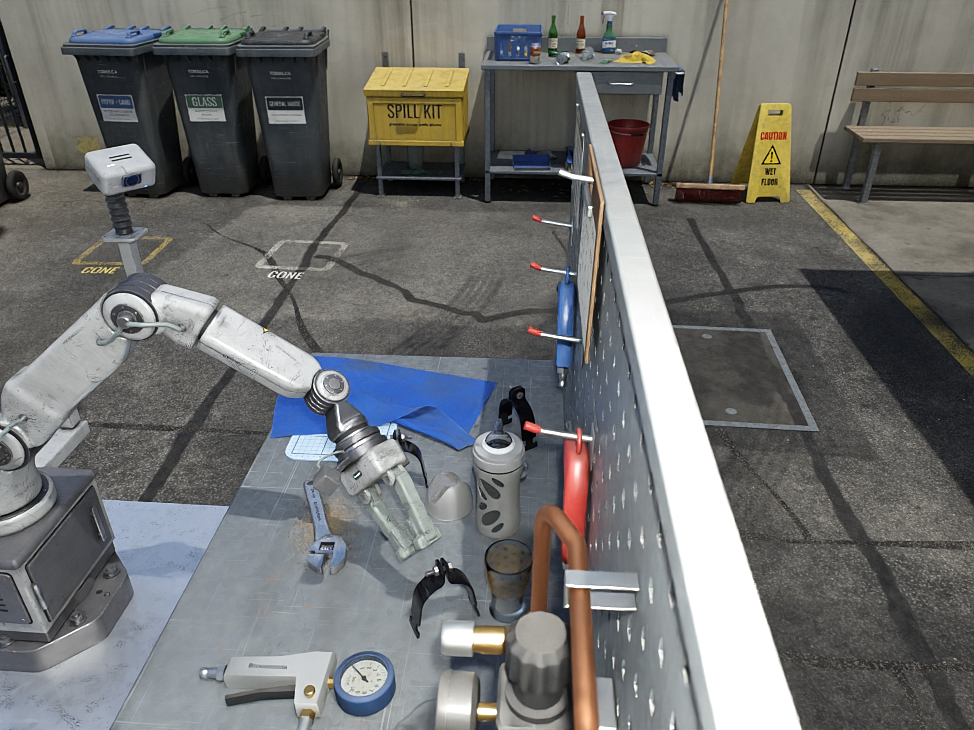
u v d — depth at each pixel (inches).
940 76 191.41
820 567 85.89
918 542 89.35
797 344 131.48
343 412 36.40
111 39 178.45
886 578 84.46
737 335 133.96
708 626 10.31
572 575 16.60
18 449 38.28
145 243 172.47
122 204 51.54
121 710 33.15
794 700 71.30
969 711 70.32
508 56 182.76
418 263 162.52
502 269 159.76
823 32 191.94
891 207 194.56
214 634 36.69
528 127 208.83
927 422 110.99
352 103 208.45
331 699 33.63
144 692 33.93
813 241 173.97
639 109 204.50
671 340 17.37
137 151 49.35
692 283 153.65
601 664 23.48
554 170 193.32
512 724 18.91
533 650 17.91
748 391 117.96
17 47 206.31
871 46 192.91
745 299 147.16
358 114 209.90
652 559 14.90
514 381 56.94
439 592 39.01
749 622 10.37
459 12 194.84
